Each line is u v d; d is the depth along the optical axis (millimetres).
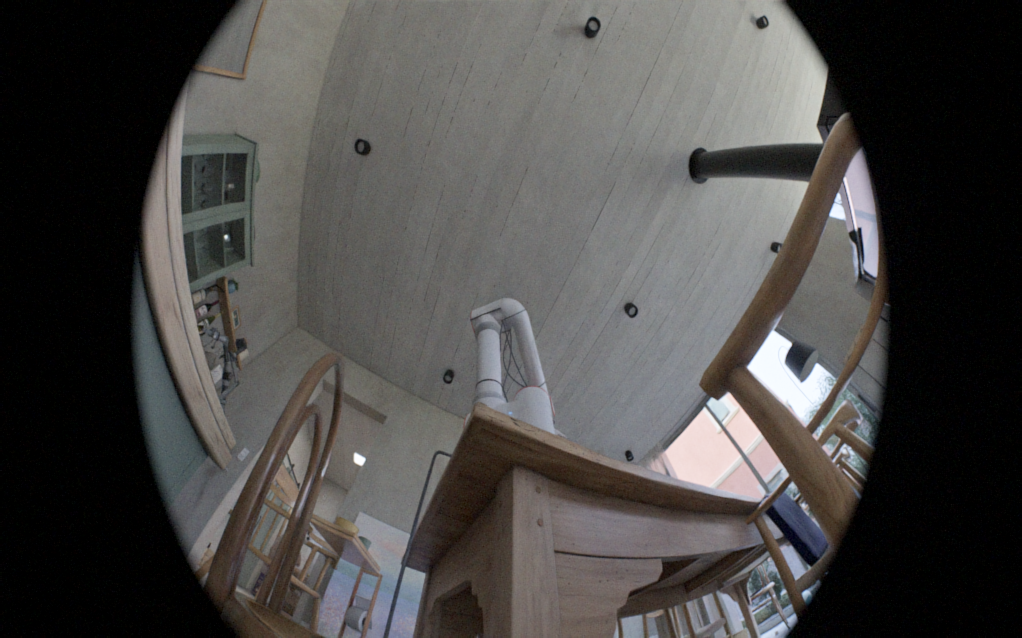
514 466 335
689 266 2298
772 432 135
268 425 1684
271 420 1738
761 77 1335
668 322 2584
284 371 2193
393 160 1987
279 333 2394
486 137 1915
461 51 1605
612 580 249
